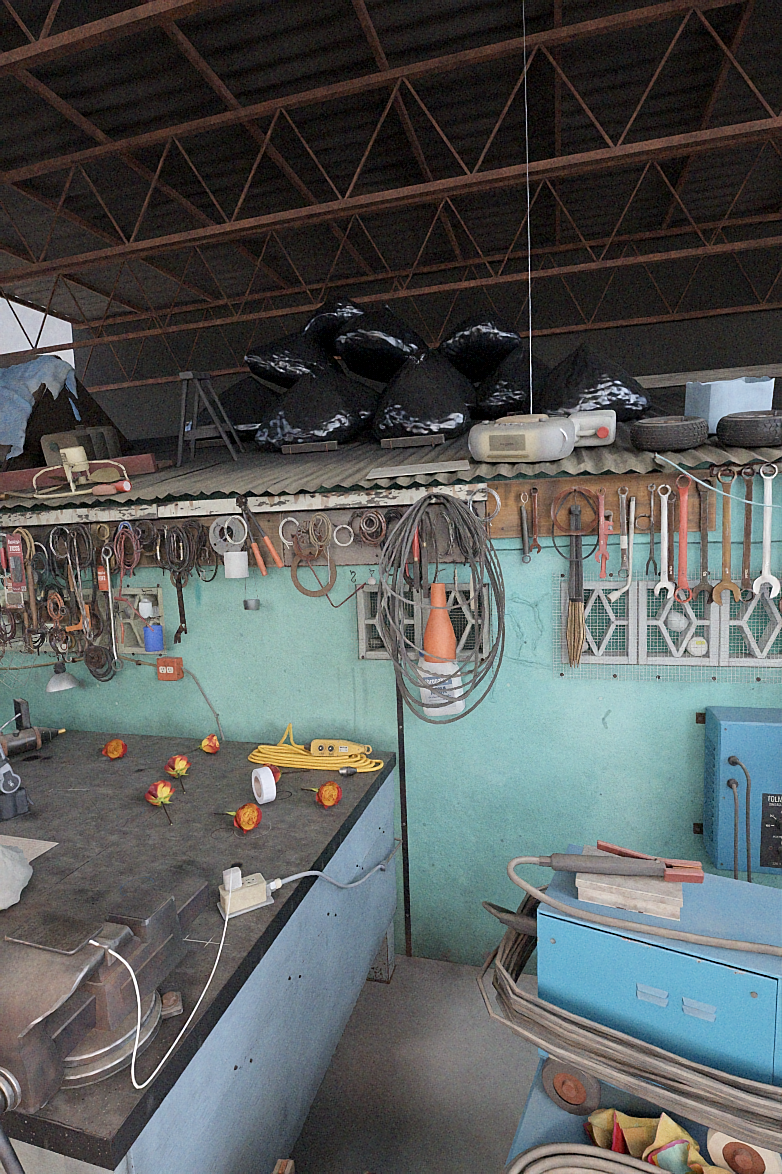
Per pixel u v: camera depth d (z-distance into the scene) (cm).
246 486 241.7
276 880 147.3
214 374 738.2
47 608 281.9
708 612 211.8
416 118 418.1
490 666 209.5
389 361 435.1
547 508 217.7
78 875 158.3
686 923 98.3
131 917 113.4
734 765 191.3
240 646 260.2
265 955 134.4
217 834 178.6
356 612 244.4
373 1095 190.2
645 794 221.0
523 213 563.9
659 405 389.8
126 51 343.7
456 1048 207.0
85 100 381.5
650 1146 91.8
